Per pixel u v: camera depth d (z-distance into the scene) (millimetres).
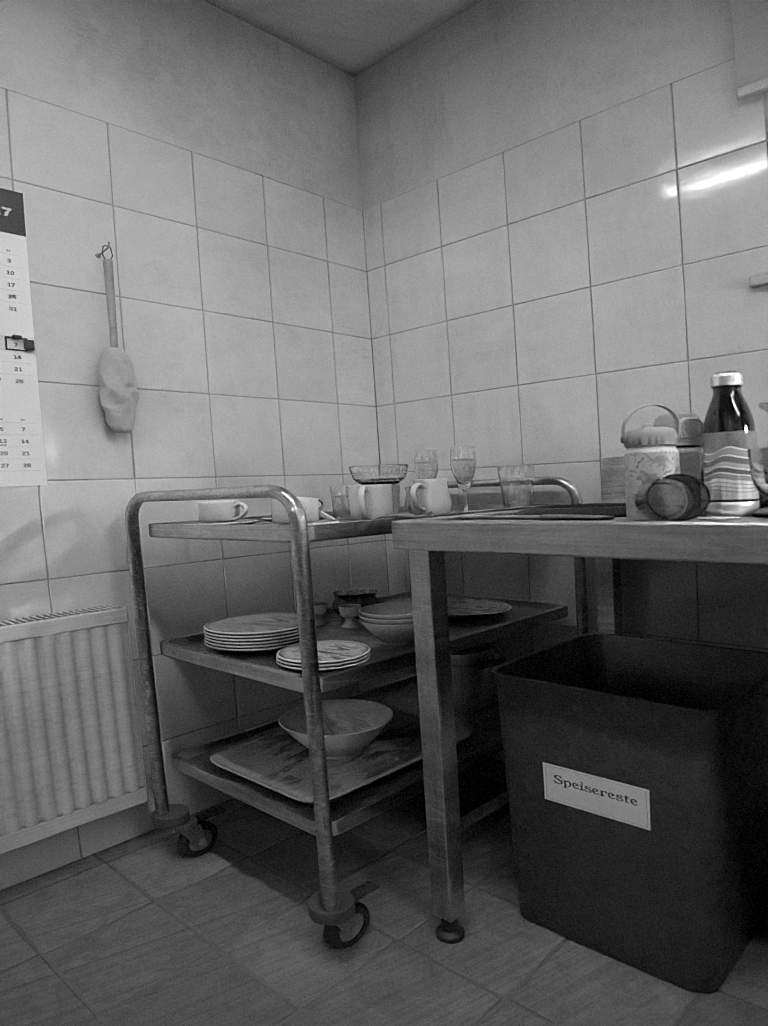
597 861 1050
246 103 1703
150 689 1369
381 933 1144
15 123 1319
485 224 1719
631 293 1489
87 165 1422
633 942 1025
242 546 1707
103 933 1169
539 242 1624
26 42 1327
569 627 1677
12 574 1328
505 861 1355
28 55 1331
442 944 1110
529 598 1748
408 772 1298
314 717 1017
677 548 774
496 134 1669
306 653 1009
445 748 1089
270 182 1759
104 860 1415
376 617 1305
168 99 1551
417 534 1034
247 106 1705
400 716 1604
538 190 1610
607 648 1382
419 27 1749
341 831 1087
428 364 1889
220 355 1659
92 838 1437
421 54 1794
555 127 1563
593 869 1057
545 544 889
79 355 1418
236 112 1682
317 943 1124
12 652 1237
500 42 1633
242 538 1130
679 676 1286
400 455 1991
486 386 1769
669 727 945
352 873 1336
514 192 1654
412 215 1872
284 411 1798
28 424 1345
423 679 1089
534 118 1596
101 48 1436
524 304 1670
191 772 1327
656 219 1434
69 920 1208
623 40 1435
